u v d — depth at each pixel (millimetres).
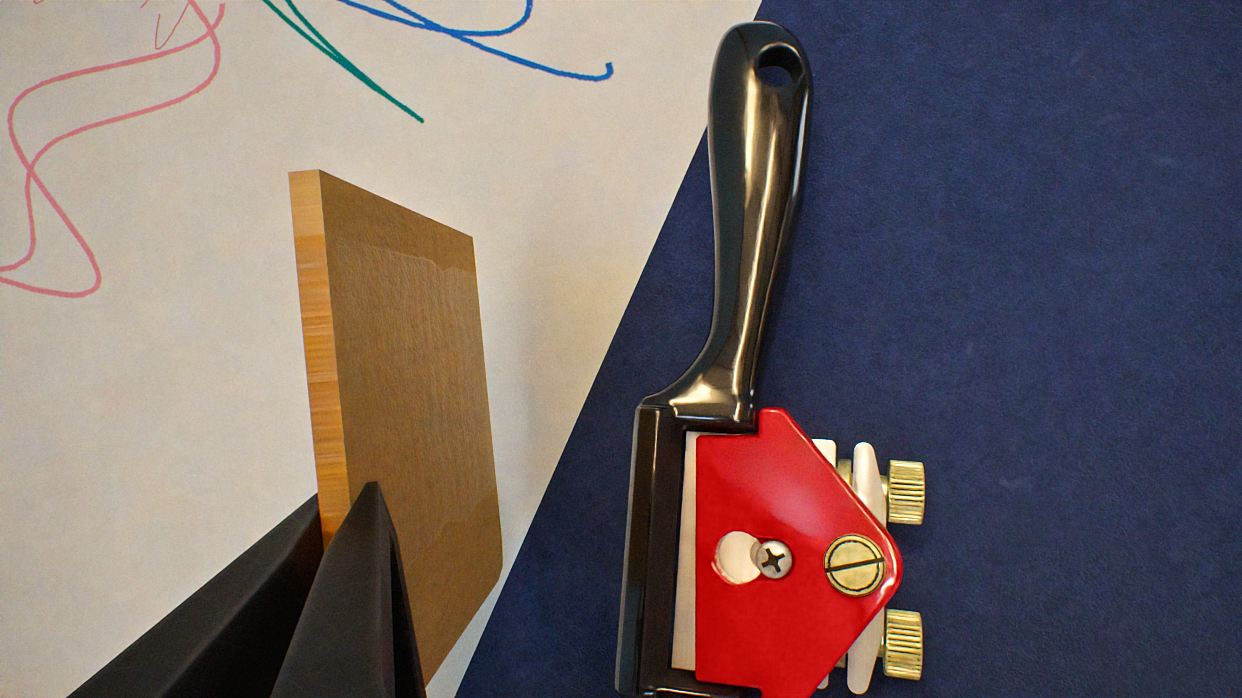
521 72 216
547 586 190
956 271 186
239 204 225
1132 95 186
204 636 79
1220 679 162
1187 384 173
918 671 161
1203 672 163
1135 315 178
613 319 199
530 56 216
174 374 219
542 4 219
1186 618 165
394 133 220
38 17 250
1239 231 177
